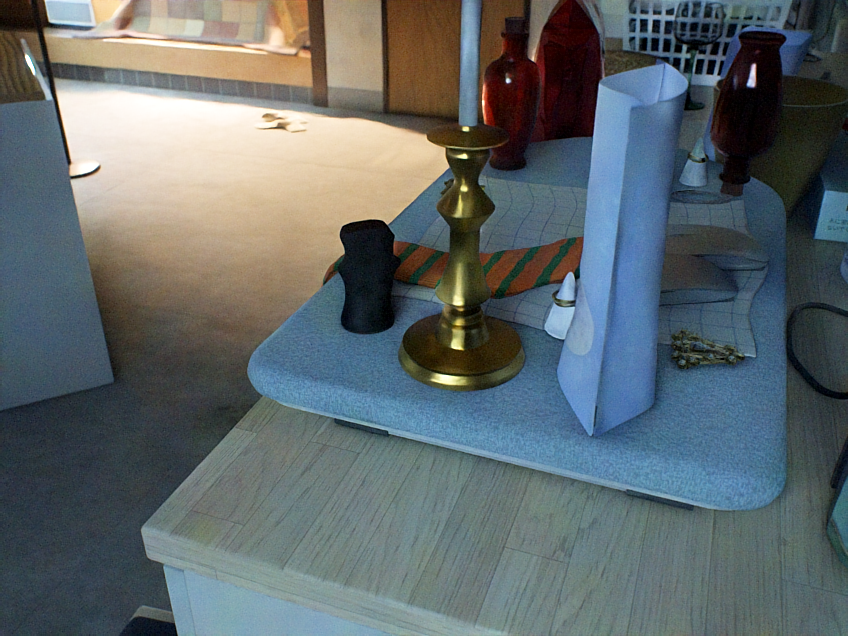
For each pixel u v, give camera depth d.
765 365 0.564
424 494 0.575
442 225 0.772
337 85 4.495
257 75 4.638
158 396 2.148
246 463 0.604
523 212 0.800
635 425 0.505
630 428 0.502
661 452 0.482
